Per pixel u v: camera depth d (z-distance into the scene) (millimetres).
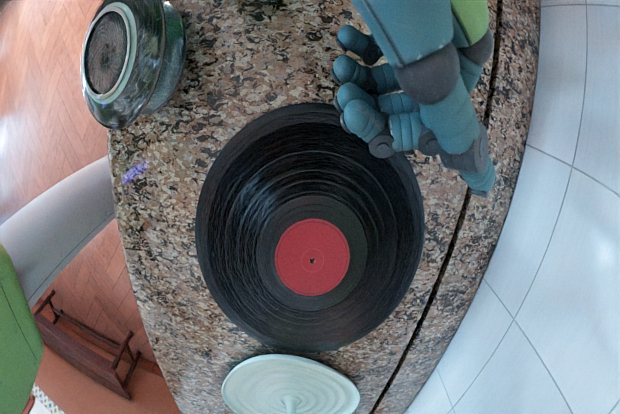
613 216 91
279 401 388
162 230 254
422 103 65
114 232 1221
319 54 199
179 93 200
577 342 120
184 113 208
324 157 235
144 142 214
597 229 115
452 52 53
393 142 104
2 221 1017
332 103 217
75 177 335
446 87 56
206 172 233
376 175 244
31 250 184
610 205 96
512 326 237
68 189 303
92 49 104
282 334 323
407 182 249
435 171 247
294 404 374
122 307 1471
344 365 363
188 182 235
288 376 356
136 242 258
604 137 98
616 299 75
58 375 1043
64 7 582
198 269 277
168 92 175
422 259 291
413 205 260
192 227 255
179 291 289
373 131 102
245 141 224
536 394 160
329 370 340
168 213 247
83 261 1293
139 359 1690
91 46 103
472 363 304
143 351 1679
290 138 226
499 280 281
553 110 179
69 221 292
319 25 188
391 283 300
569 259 156
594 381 78
